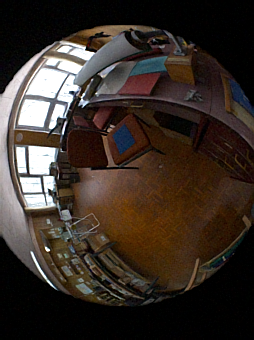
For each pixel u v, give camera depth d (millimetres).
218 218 427
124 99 385
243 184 239
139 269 959
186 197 765
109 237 1601
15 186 1395
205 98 135
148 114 773
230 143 168
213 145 323
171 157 912
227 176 441
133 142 721
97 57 200
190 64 66
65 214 1132
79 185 2611
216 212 471
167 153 945
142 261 972
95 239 1457
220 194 483
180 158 841
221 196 469
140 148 683
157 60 208
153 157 1064
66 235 4330
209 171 609
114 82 396
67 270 1003
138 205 1173
